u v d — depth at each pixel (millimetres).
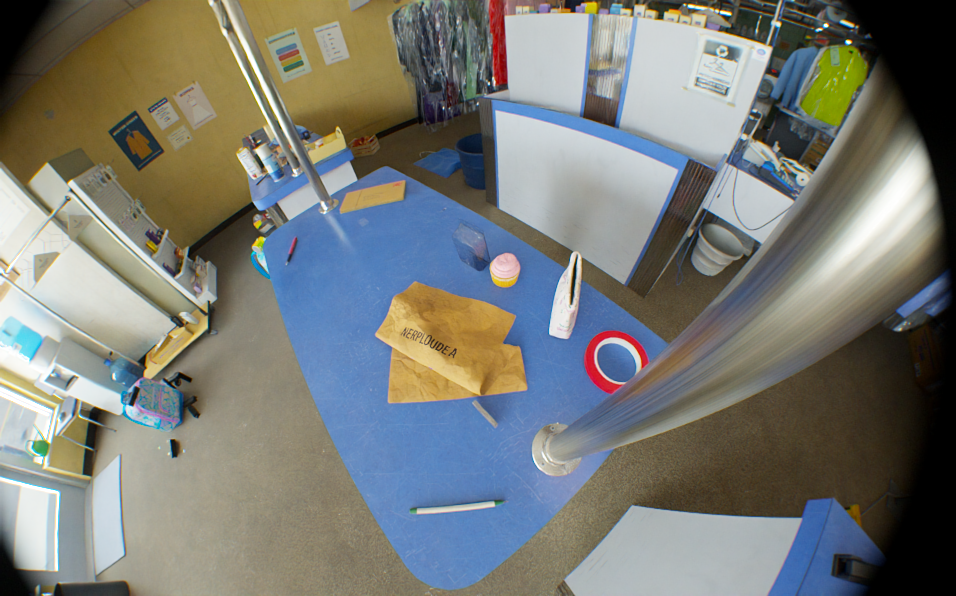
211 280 2258
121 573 742
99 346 1415
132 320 1586
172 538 949
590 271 1657
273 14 1850
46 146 970
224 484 1165
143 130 1718
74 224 823
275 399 1465
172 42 1392
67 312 1099
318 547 964
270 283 2127
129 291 1473
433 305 518
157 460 1267
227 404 1484
